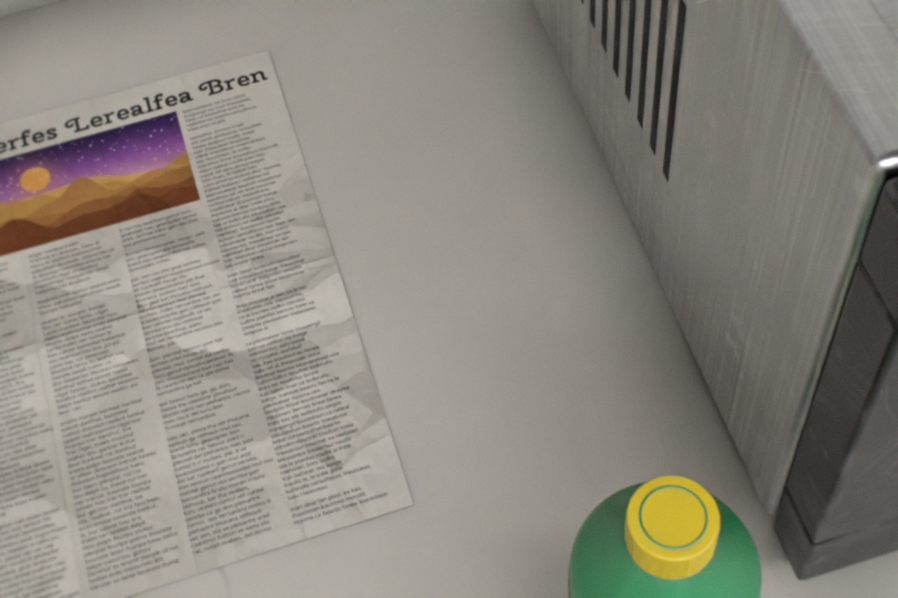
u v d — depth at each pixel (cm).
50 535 68.7
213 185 78.5
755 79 49.6
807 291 50.9
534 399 70.8
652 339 72.1
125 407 71.9
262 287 75.0
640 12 61.0
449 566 66.7
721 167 56.3
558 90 80.5
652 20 59.6
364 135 79.7
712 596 49.0
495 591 66.0
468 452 69.6
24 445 71.2
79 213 78.1
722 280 60.9
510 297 73.9
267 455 70.1
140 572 67.5
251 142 79.9
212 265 75.9
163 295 75.1
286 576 67.0
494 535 67.4
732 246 58.0
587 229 75.7
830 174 45.5
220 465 70.0
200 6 85.3
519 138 79.0
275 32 83.9
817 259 48.9
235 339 73.5
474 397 71.1
